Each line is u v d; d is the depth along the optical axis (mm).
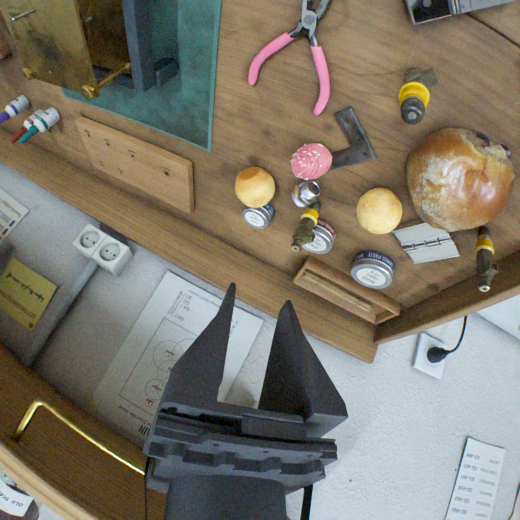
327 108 243
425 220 234
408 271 376
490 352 568
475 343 573
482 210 183
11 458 171
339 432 455
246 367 489
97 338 468
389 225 268
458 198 188
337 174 304
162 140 390
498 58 134
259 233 482
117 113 375
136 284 525
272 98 260
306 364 135
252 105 278
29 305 466
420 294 404
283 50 212
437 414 487
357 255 397
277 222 433
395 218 265
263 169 339
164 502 254
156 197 544
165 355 475
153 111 343
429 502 400
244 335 510
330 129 261
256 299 521
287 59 218
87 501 179
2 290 466
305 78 227
